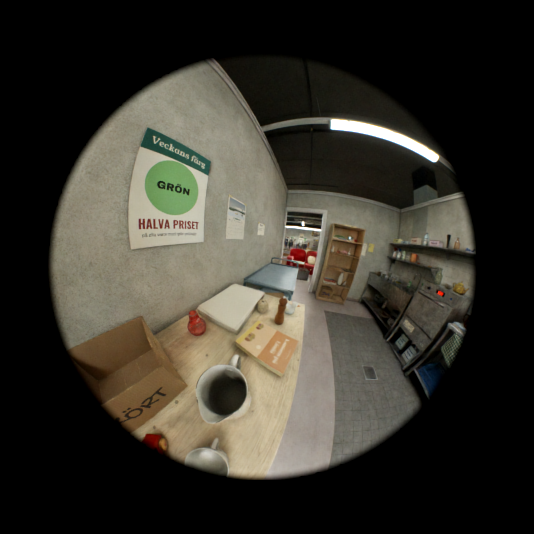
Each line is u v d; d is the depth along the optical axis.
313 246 10.675
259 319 0.533
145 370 0.135
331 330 1.291
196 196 0.399
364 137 0.529
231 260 0.815
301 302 2.092
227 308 0.533
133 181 0.139
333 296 2.195
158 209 0.262
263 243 1.396
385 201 1.873
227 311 0.509
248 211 0.887
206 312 0.472
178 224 0.362
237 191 0.675
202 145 0.297
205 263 0.573
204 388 0.120
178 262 0.408
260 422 0.103
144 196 0.195
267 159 0.946
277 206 1.678
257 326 0.448
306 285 2.974
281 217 2.078
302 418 0.306
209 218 0.525
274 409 0.140
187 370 0.210
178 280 0.420
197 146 0.279
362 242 1.550
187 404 0.108
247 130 0.488
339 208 1.794
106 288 0.127
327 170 1.803
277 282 0.959
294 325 0.499
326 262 2.003
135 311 0.224
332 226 1.813
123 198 0.134
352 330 1.214
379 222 1.437
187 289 0.475
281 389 0.200
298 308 0.648
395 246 1.292
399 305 0.784
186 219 0.392
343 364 0.729
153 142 0.119
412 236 0.853
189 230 0.423
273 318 0.549
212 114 0.215
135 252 0.222
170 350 0.254
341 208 1.774
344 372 0.633
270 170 1.099
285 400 0.165
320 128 0.745
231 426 0.084
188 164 0.290
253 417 0.116
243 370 0.261
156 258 0.305
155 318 0.305
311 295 2.398
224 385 0.196
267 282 0.941
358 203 1.564
